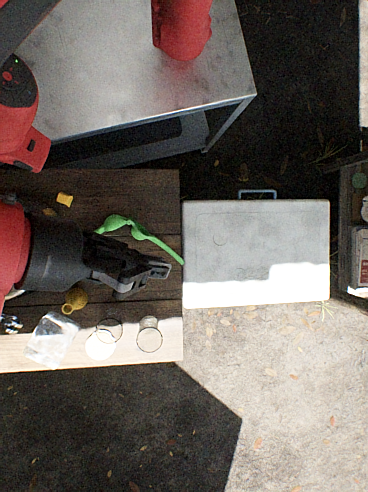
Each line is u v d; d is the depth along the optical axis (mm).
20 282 268
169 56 908
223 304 1107
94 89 886
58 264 269
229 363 1854
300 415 1933
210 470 1873
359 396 1980
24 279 259
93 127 891
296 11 1794
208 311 1818
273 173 1827
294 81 1814
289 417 1924
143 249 857
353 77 1860
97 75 884
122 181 840
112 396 1773
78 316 844
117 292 288
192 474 1862
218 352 1841
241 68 937
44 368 839
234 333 1848
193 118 1530
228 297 1107
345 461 1993
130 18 888
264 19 1772
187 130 1529
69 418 1748
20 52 855
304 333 1906
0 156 457
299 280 1138
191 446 1851
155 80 906
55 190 819
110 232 843
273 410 1907
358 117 1878
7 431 1707
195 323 1811
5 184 802
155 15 887
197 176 1770
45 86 868
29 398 1714
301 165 1847
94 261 295
